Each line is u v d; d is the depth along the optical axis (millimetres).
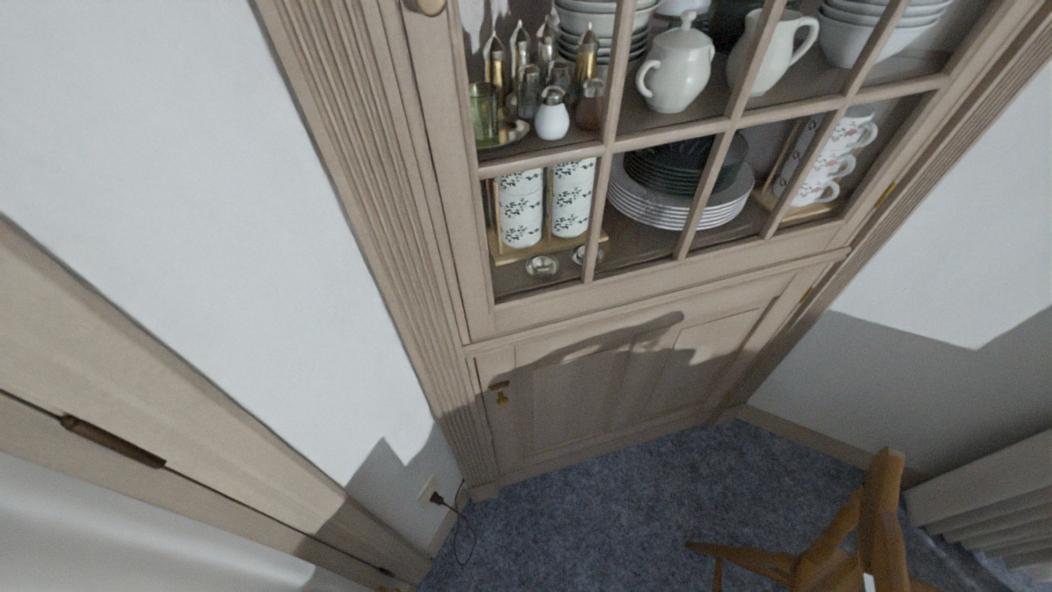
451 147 414
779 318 948
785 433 1366
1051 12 492
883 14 458
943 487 1092
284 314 435
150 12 263
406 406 745
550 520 1243
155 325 328
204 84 301
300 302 448
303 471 524
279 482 494
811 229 714
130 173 282
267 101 345
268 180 369
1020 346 843
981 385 939
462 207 471
